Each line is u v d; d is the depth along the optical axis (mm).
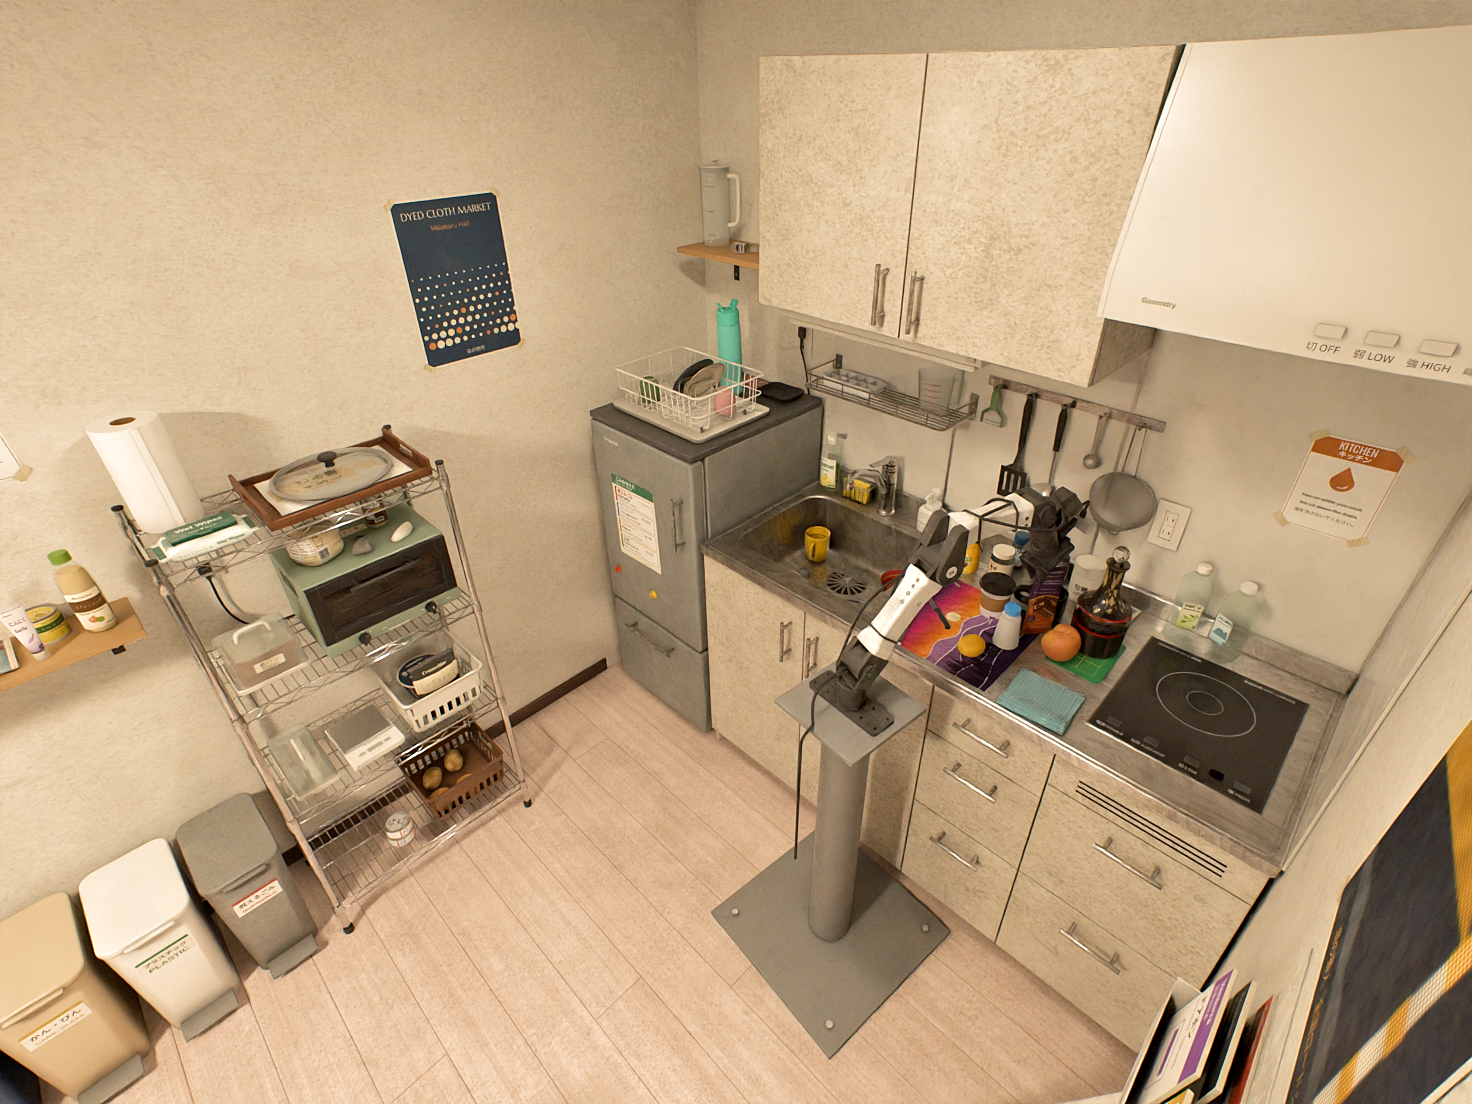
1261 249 1122
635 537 2403
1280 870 1353
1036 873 1733
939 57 1395
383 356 1888
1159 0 1413
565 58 1942
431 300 1922
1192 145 1161
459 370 2051
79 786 1759
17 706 1617
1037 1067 1778
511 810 2397
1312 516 1558
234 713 1601
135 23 1369
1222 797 1413
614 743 2634
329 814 2278
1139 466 1771
